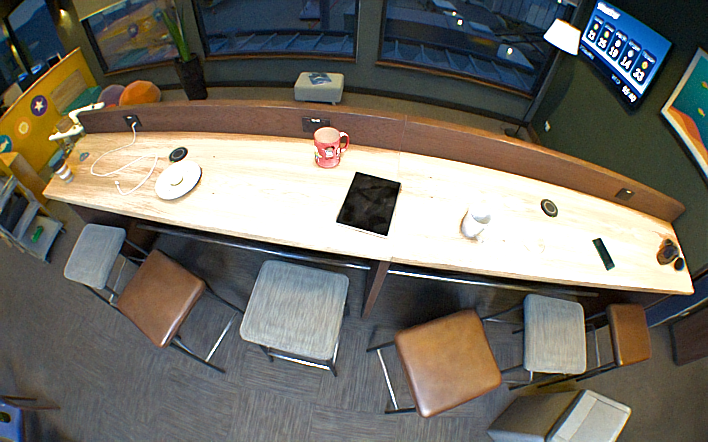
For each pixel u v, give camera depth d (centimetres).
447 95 297.2
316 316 101.7
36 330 140.8
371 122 98.8
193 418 132.5
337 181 98.0
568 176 98.0
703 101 60.2
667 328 156.2
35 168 238.2
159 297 101.1
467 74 270.6
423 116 296.7
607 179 91.9
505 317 175.2
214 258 193.6
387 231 86.4
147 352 151.4
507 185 101.2
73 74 256.3
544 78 219.9
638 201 95.1
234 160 103.0
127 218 166.7
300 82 264.6
